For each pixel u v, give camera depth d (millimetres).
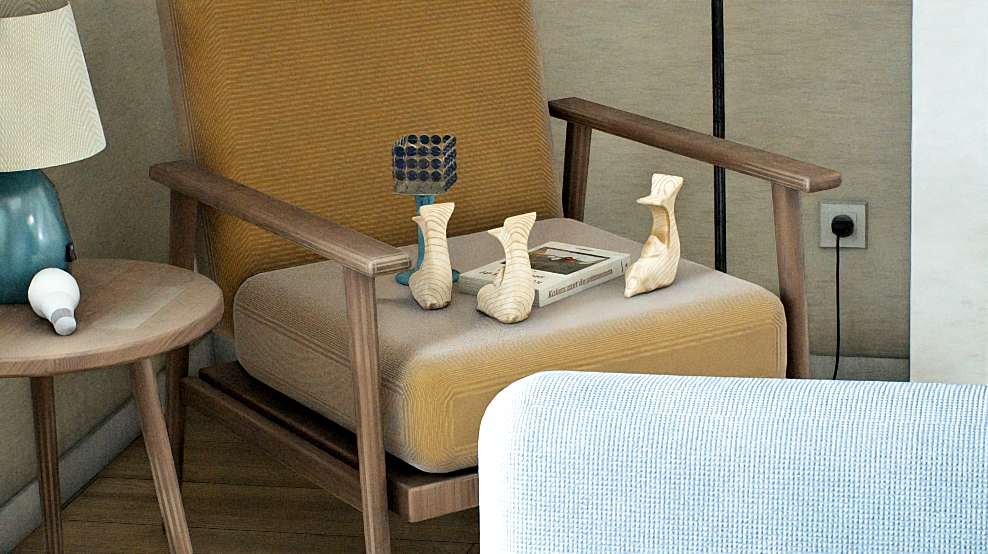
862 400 1739
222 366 3767
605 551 1749
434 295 3410
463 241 3778
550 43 4341
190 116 3661
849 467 1705
